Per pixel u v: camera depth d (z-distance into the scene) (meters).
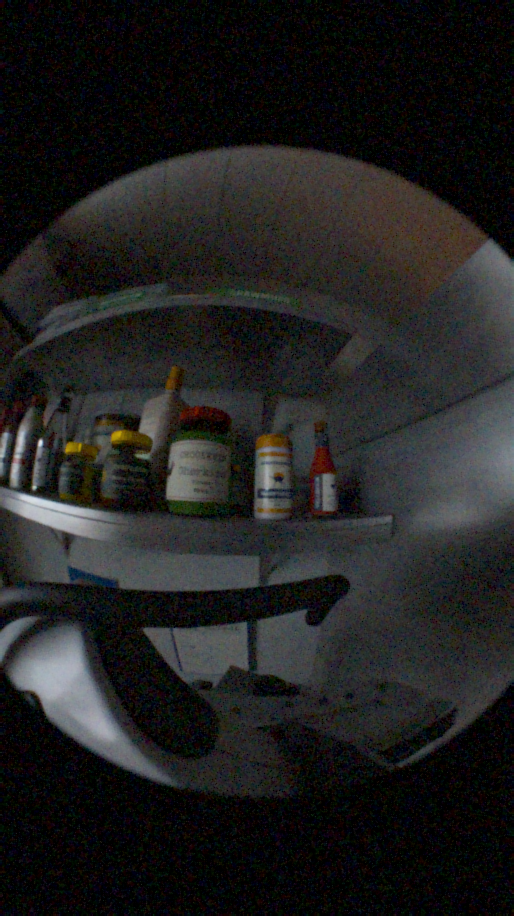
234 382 0.482
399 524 0.226
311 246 0.421
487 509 0.094
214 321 0.271
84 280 0.320
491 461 0.092
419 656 0.107
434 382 0.160
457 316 0.087
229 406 0.509
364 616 0.250
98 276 0.354
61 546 0.339
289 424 0.535
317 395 0.571
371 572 0.266
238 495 0.400
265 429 0.481
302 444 0.533
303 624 0.453
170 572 0.414
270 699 0.058
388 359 0.238
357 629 0.254
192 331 0.289
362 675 0.183
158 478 0.267
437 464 0.169
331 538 0.194
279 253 0.485
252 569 0.456
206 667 0.352
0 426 0.118
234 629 0.397
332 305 0.705
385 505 0.261
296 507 0.498
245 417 0.513
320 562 0.492
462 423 0.128
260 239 0.403
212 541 0.171
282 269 0.585
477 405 0.103
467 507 0.121
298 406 0.550
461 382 0.118
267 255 0.500
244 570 0.452
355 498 0.344
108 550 0.384
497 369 0.064
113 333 0.238
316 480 0.233
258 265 0.564
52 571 0.307
